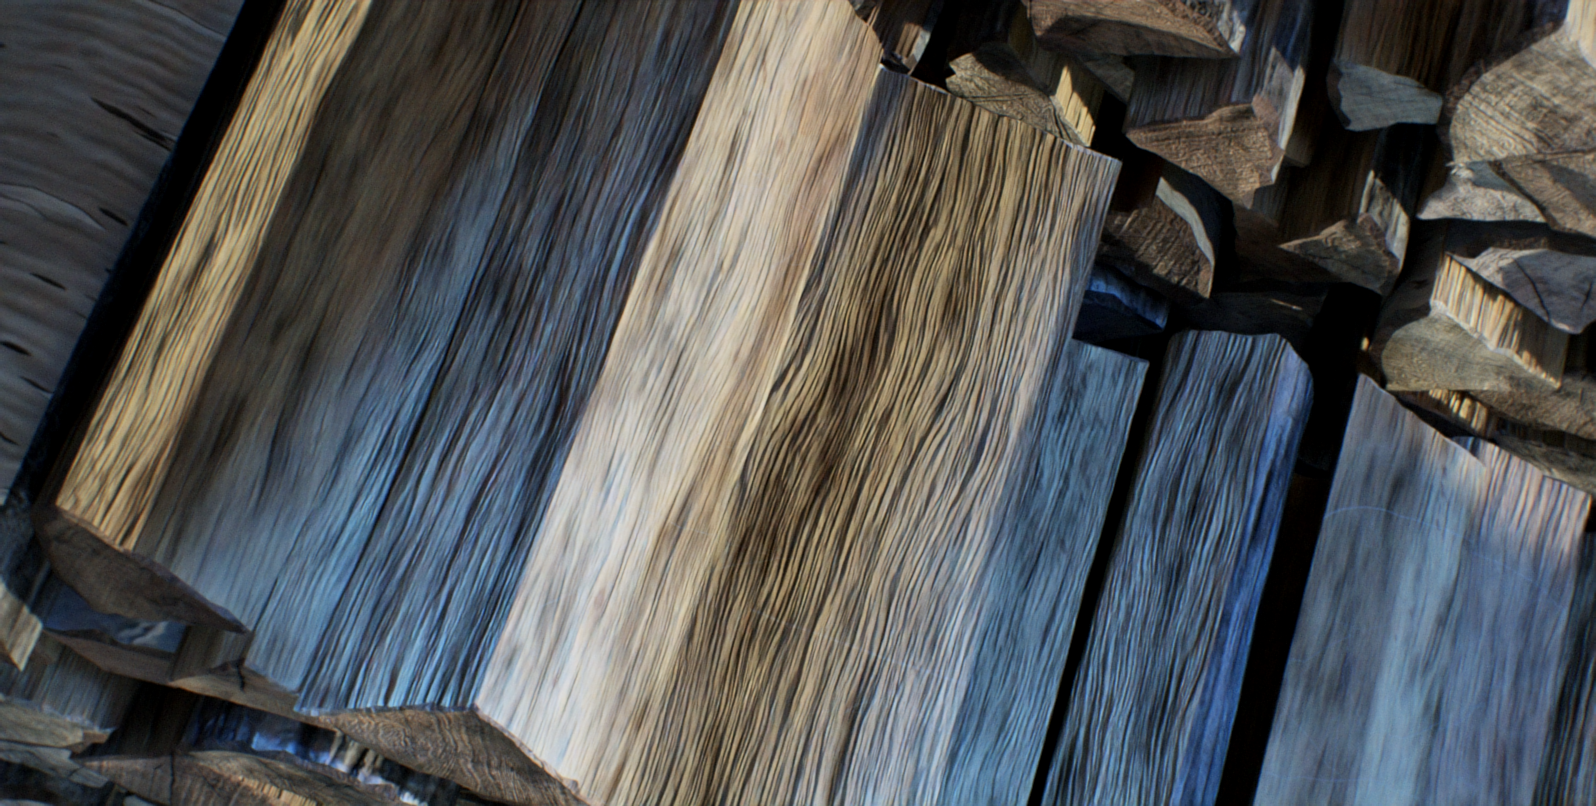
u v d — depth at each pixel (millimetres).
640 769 966
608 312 933
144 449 880
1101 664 1109
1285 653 1184
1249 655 1156
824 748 987
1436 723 1152
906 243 1072
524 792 924
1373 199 1153
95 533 865
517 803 935
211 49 941
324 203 940
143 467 879
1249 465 1127
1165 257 1236
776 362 1002
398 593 916
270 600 912
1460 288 1186
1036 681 1115
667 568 951
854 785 985
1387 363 1235
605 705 920
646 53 1000
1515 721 1179
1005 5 1142
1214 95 1096
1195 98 1105
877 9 1150
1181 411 1158
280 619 914
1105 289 1273
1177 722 1079
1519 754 1175
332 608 933
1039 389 1065
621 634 927
